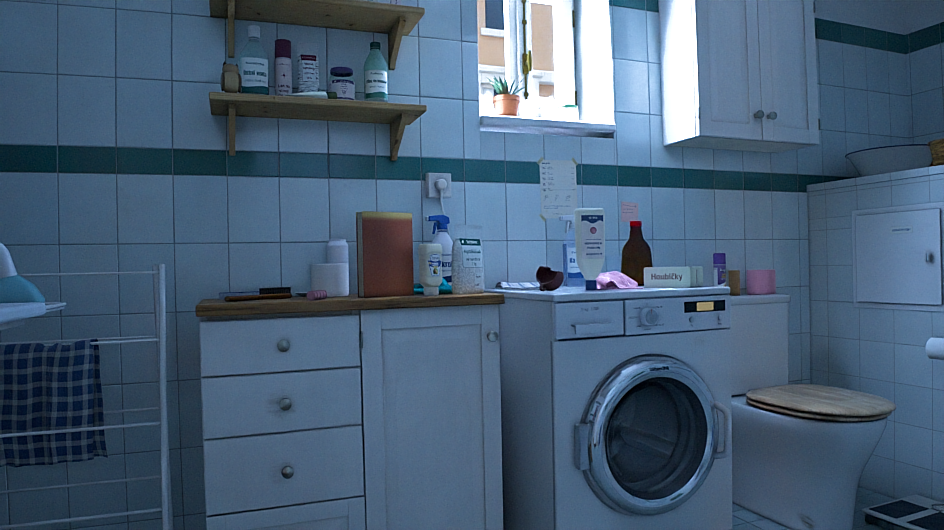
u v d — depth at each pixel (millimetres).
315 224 2042
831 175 2831
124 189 1849
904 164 2510
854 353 2572
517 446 1938
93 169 1820
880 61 2952
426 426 1783
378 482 1733
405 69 2146
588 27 2577
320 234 2048
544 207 2325
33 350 1494
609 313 1763
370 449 1726
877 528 2149
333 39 2063
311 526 1675
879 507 2204
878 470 2474
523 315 1879
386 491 1747
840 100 2854
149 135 1873
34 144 1768
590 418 1714
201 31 1923
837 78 2849
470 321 1828
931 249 2252
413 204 2155
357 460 1714
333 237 2062
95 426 1562
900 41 3004
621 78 2443
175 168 1898
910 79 3003
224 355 1598
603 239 1890
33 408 1499
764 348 2484
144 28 1867
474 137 2232
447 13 2199
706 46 2324
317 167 2045
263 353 1631
